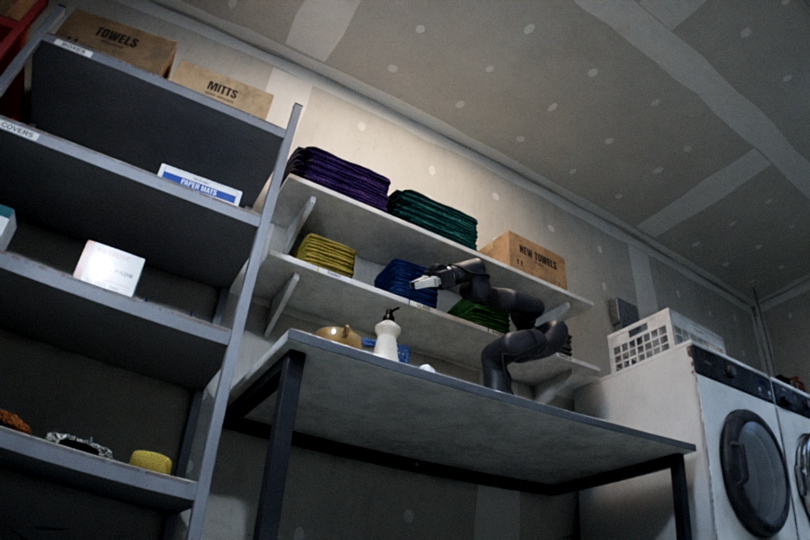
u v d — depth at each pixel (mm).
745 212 3323
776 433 2188
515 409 1492
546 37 2446
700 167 3039
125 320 1336
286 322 2036
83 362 1585
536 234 3067
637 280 3433
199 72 1847
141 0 2335
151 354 1511
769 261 3742
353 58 2631
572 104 2766
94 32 1646
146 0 2351
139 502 1396
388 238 2224
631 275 3420
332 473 1865
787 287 4009
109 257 1438
